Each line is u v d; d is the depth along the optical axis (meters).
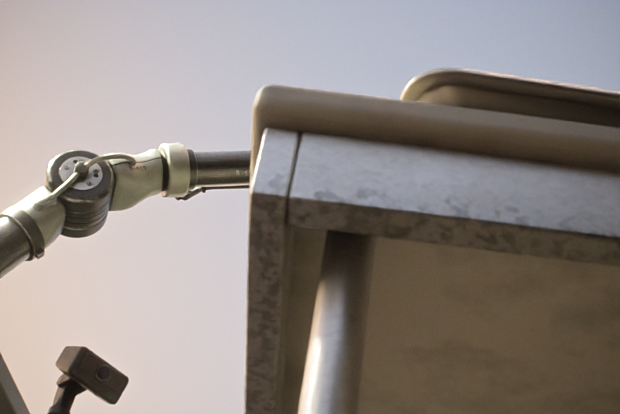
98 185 1.143
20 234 1.092
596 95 0.487
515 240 0.444
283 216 0.450
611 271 0.513
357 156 0.464
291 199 0.444
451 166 0.464
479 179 0.459
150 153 1.207
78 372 1.508
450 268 0.523
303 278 0.539
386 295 0.541
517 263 0.516
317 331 0.436
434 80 0.492
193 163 1.217
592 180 0.463
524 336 0.551
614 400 0.578
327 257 0.469
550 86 0.488
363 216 0.445
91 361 1.520
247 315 0.495
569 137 0.469
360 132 0.473
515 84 0.488
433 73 0.491
